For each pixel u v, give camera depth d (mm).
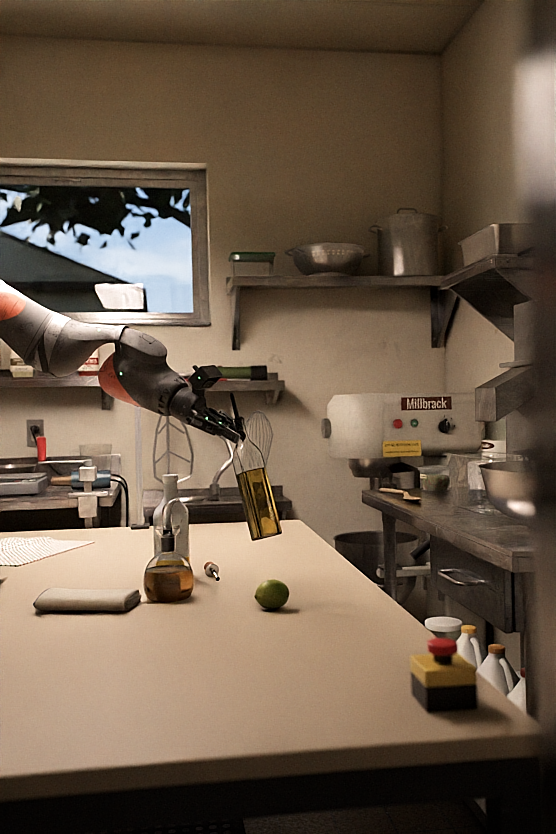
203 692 1171
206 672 1258
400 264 3489
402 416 3197
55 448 3561
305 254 3445
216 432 1807
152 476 3623
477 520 2075
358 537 3494
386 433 3189
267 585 1619
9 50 3517
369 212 3753
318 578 1913
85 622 1569
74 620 1586
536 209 300
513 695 2044
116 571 2050
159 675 1249
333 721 1055
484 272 2702
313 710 1093
